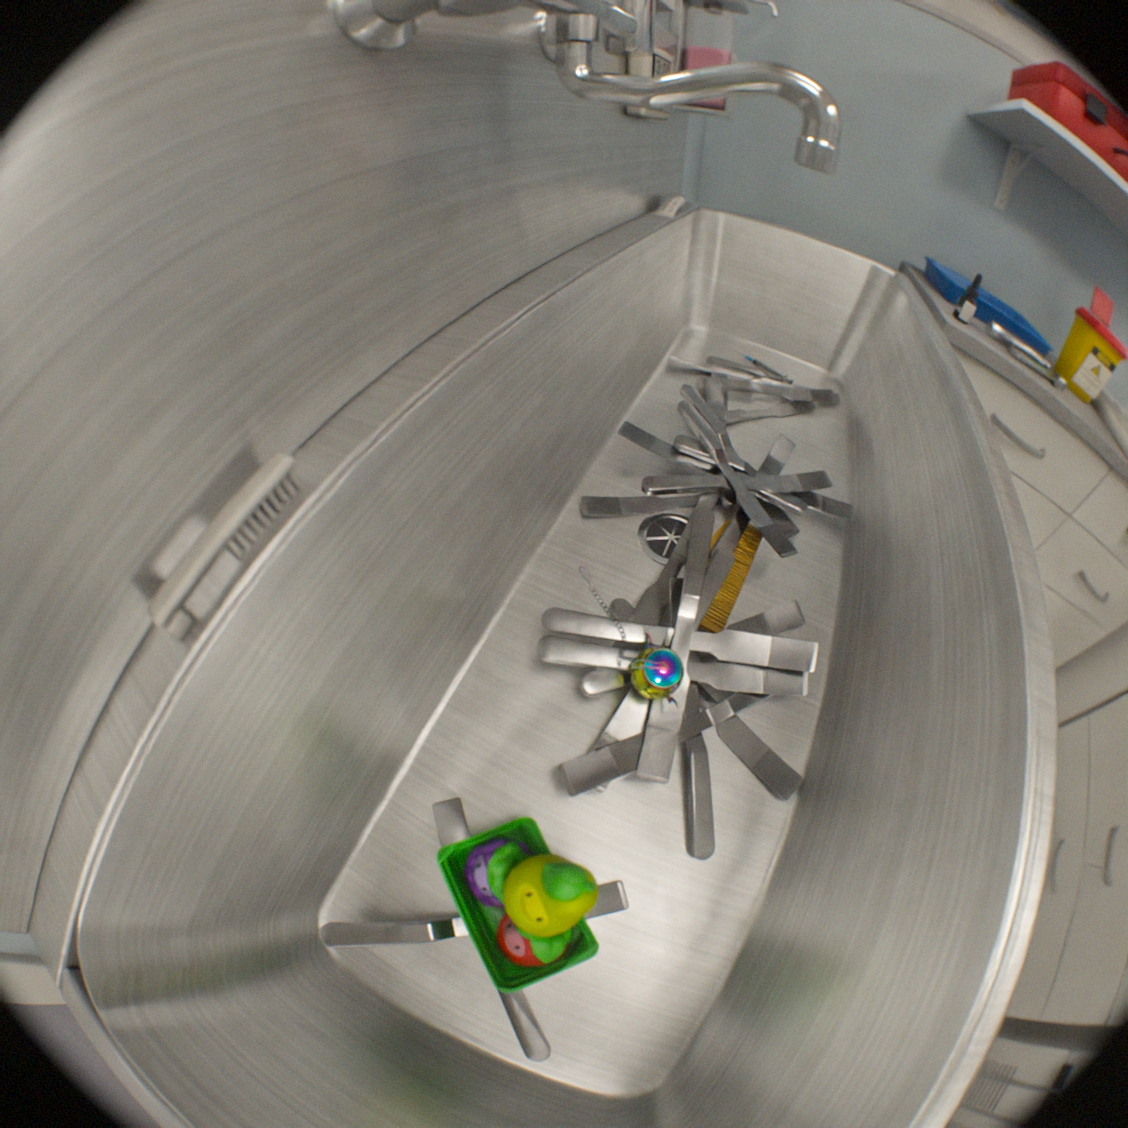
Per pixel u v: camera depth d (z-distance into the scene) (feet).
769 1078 0.356
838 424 1.916
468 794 1.049
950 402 0.887
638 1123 0.425
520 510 1.261
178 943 0.359
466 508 0.989
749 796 1.032
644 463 1.707
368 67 0.316
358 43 0.262
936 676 0.670
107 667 0.379
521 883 0.675
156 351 0.333
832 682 1.159
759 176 1.939
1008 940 0.207
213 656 0.465
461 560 1.051
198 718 0.451
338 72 0.287
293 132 0.314
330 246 0.503
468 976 0.767
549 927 0.625
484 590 1.225
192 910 0.421
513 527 1.258
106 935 0.218
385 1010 0.644
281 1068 0.278
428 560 0.919
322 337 0.589
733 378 2.086
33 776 0.225
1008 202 1.030
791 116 1.473
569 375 1.224
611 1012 0.713
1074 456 1.165
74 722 0.317
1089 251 0.772
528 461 1.194
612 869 0.942
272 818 0.631
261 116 0.254
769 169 1.864
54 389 0.212
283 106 0.268
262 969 0.514
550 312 0.983
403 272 0.674
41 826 0.218
